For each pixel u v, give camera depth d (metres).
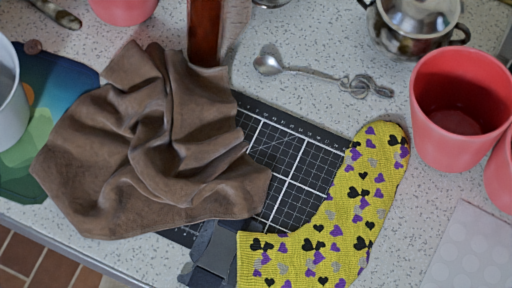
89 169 0.848
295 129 0.882
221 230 0.825
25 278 1.565
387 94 0.910
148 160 0.820
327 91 0.906
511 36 0.926
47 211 0.831
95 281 1.574
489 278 0.837
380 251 0.841
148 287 0.809
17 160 0.849
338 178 0.856
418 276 0.834
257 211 0.838
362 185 0.855
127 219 0.828
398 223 0.854
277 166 0.865
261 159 0.866
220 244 0.819
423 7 0.844
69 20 0.915
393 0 0.852
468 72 0.851
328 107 0.899
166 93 0.861
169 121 0.844
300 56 0.920
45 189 0.830
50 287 1.562
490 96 0.851
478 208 0.865
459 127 0.887
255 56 0.916
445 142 0.797
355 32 0.938
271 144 0.874
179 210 0.836
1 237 1.592
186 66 0.891
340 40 0.932
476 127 0.886
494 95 0.844
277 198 0.851
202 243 0.820
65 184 0.829
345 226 0.837
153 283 0.812
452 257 0.843
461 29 0.870
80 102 0.870
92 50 0.905
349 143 0.881
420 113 0.794
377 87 0.913
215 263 0.811
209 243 0.819
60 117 0.862
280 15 0.939
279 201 0.850
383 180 0.861
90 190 0.838
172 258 0.823
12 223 0.826
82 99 0.871
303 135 0.880
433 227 0.855
